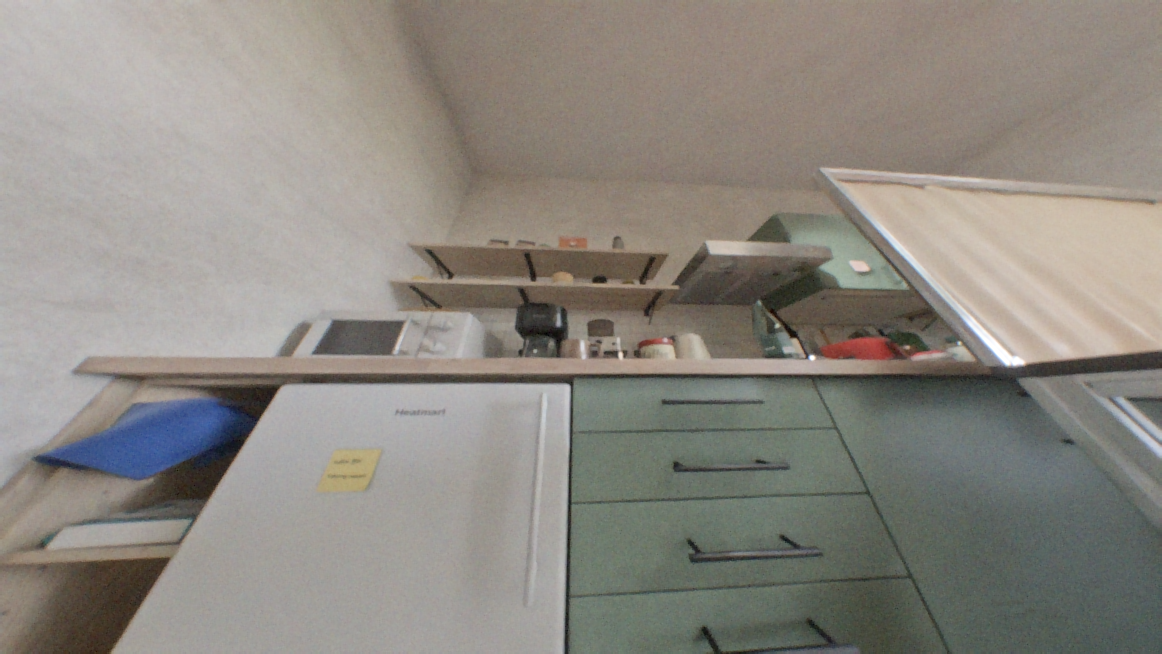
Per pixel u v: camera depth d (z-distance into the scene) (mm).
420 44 1142
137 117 416
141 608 266
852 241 1109
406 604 279
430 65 1212
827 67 1230
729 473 383
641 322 1184
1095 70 1249
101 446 313
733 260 884
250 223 562
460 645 266
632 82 1282
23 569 320
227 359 387
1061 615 323
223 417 408
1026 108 1408
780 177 1823
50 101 348
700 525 347
